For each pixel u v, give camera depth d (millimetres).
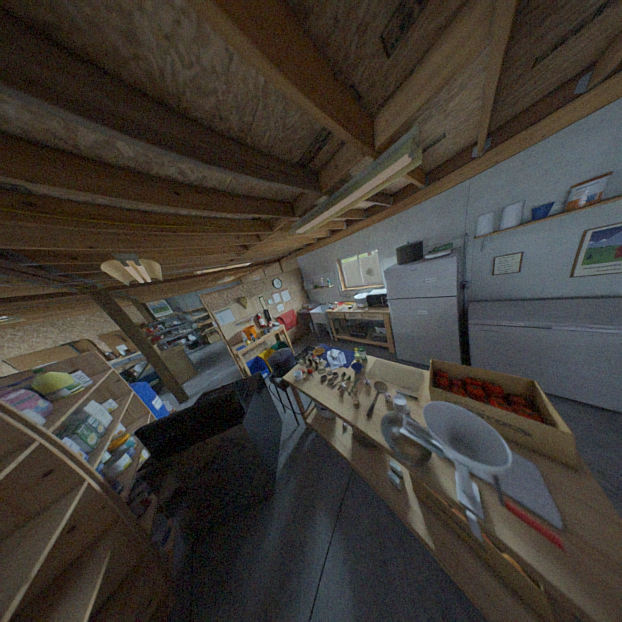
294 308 4321
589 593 637
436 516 1156
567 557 673
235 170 808
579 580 649
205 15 426
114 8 513
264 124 791
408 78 856
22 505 978
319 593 1188
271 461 1653
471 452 685
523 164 1799
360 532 1293
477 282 2238
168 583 1392
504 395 1067
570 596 633
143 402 2013
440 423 742
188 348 6685
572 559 671
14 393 1154
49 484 1005
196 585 1396
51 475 1004
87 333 5157
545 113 1674
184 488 1419
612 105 1585
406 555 1198
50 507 1008
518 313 1812
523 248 1945
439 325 2052
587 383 1660
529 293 2046
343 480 1521
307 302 4788
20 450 938
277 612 1198
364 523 1316
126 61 578
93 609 1156
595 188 1611
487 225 1937
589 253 1784
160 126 645
